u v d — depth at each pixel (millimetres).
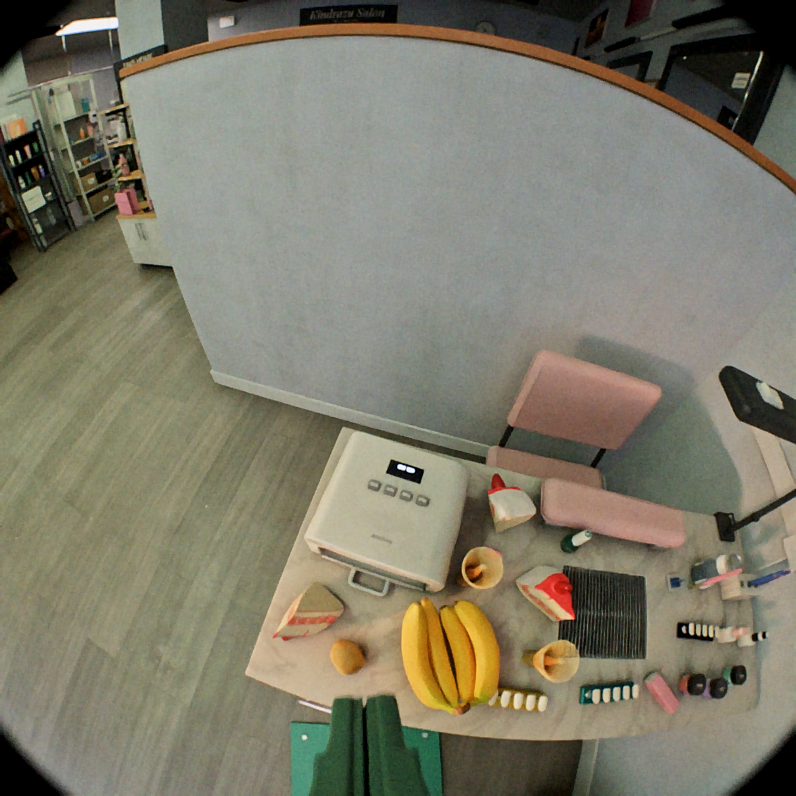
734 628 407
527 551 561
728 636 401
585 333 938
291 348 1340
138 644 864
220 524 1232
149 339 1855
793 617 343
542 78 477
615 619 517
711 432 822
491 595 508
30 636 717
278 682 390
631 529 525
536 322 964
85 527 1090
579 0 1896
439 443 1570
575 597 507
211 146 736
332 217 867
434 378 1267
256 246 993
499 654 409
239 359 1489
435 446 1581
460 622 437
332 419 1620
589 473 1013
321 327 1210
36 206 2344
